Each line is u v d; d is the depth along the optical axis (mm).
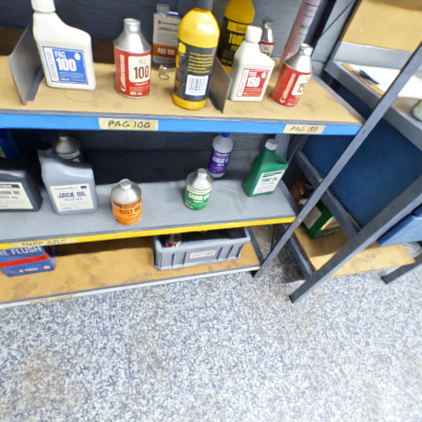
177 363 994
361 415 993
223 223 853
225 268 1168
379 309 1312
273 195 983
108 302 1094
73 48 455
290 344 1118
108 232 748
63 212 747
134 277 1063
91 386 901
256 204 934
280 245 1081
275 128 594
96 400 879
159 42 631
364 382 1072
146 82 521
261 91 604
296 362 1075
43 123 458
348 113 680
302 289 1159
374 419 992
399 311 1325
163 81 605
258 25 792
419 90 850
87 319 1037
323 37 868
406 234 814
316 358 1100
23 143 902
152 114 506
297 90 599
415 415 1027
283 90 606
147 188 888
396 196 769
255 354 1066
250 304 1203
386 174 794
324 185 816
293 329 1163
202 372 990
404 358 1170
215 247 1055
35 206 730
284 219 927
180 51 466
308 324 1192
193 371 986
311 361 1088
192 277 1126
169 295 1161
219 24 765
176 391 936
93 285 1011
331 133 650
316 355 1108
